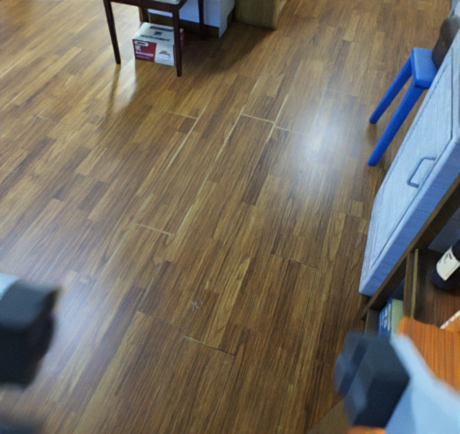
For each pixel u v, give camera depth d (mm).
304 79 2422
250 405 1302
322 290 1565
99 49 2524
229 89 2329
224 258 1634
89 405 1282
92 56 2474
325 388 1344
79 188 1826
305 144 2071
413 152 1347
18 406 1272
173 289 1541
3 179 1840
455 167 1003
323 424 1007
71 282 1540
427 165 1122
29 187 1817
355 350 102
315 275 1605
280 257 1649
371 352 97
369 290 1520
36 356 90
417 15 2986
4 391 1296
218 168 1940
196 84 2345
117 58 2404
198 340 1424
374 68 2528
